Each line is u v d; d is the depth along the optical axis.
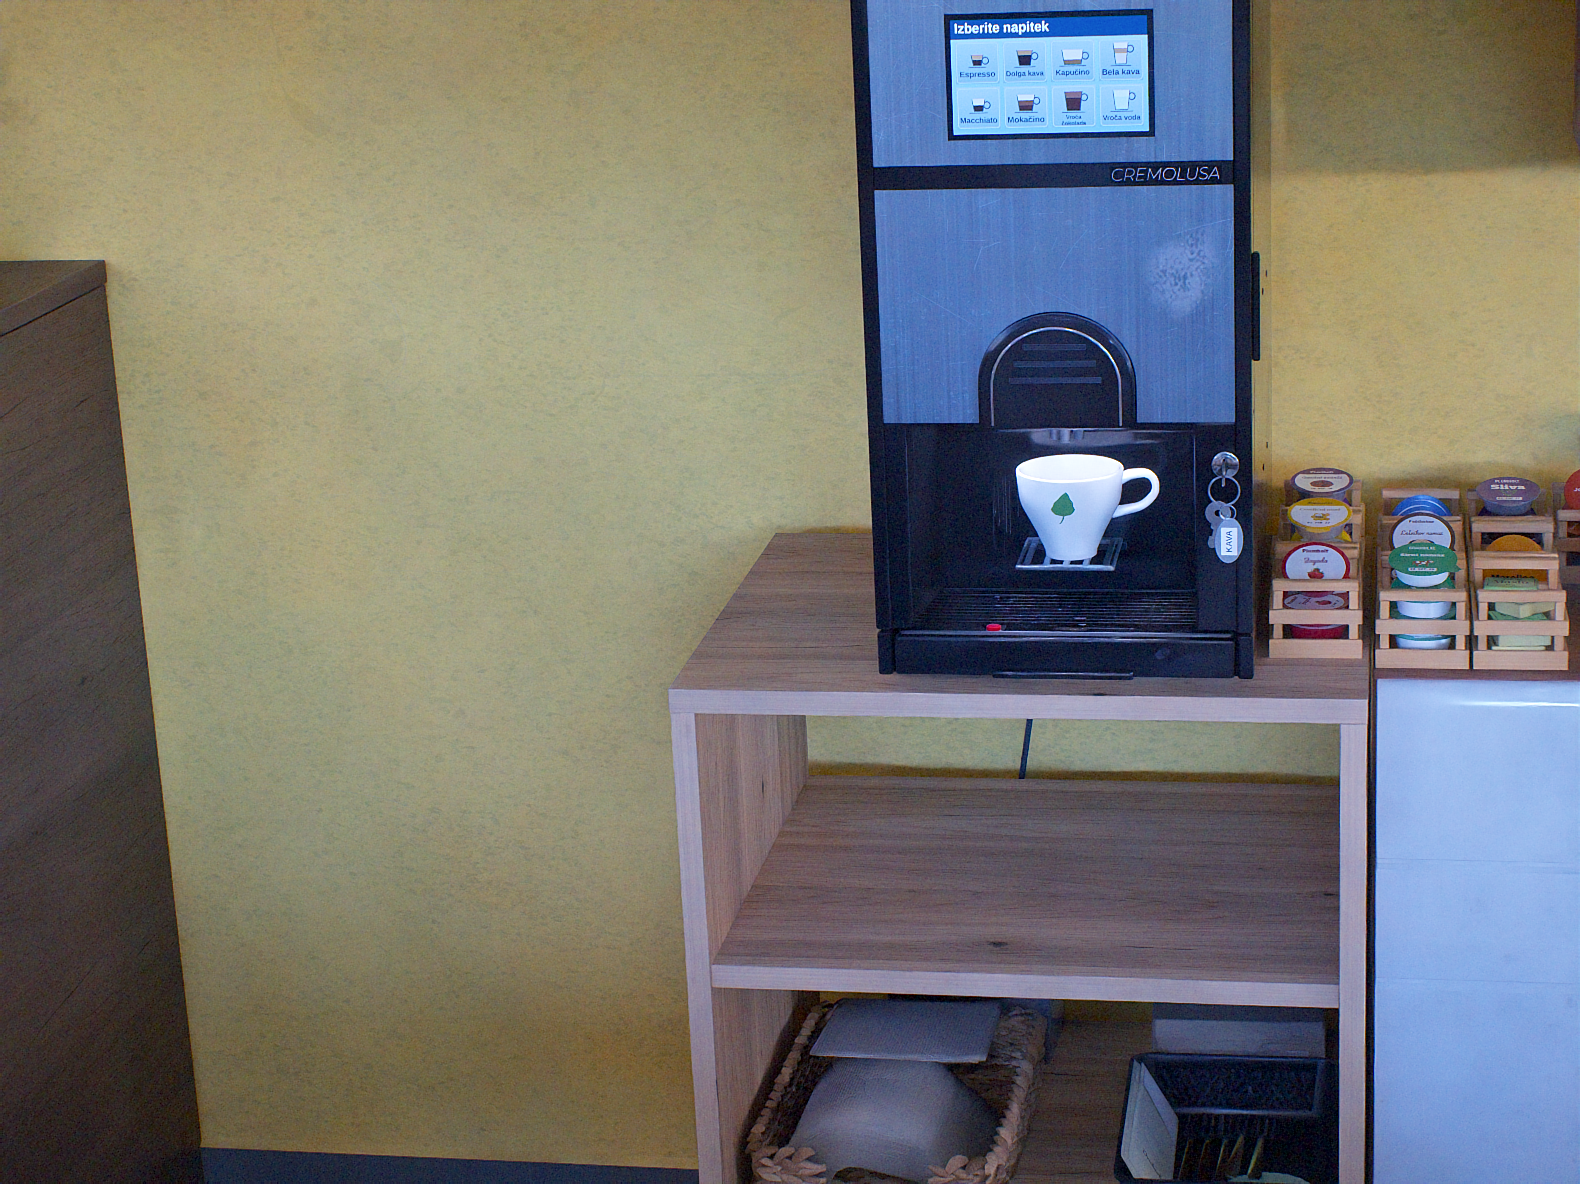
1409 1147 2.777
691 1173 3.466
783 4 3.076
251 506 3.340
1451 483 3.092
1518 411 3.059
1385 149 3.009
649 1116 3.466
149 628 3.405
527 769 3.370
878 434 2.605
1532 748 2.650
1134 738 3.232
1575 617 2.811
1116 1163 2.818
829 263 3.144
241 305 3.275
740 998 2.905
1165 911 2.844
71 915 3.220
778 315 3.170
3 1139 3.066
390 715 3.382
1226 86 2.470
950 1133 2.929
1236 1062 3.018
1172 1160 2.931
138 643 3.387
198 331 3.293
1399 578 2.736
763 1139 2.914
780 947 2.807
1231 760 3.219
